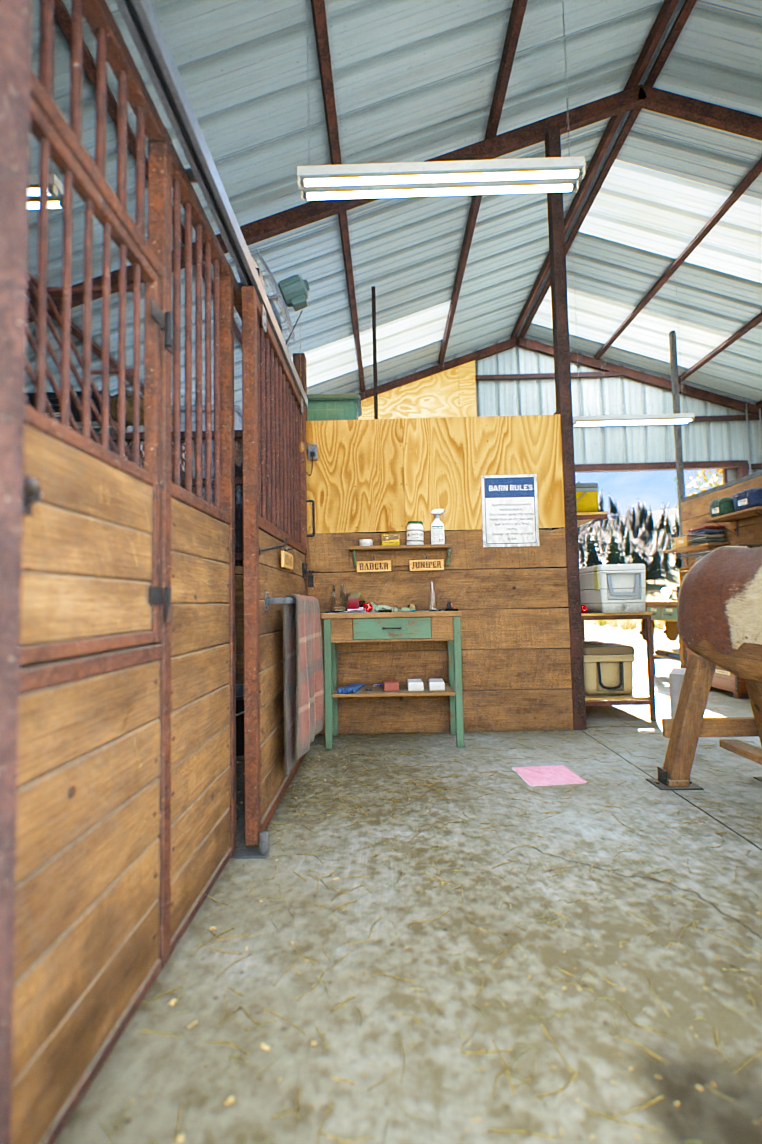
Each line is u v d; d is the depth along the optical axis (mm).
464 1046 1076
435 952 1367
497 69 3516
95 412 1256
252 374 2036
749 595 2109
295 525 2975
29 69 715
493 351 7702
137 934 1213
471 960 1333
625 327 6779
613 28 3520
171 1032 1128
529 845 1950
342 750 3262
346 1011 1175
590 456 7657
